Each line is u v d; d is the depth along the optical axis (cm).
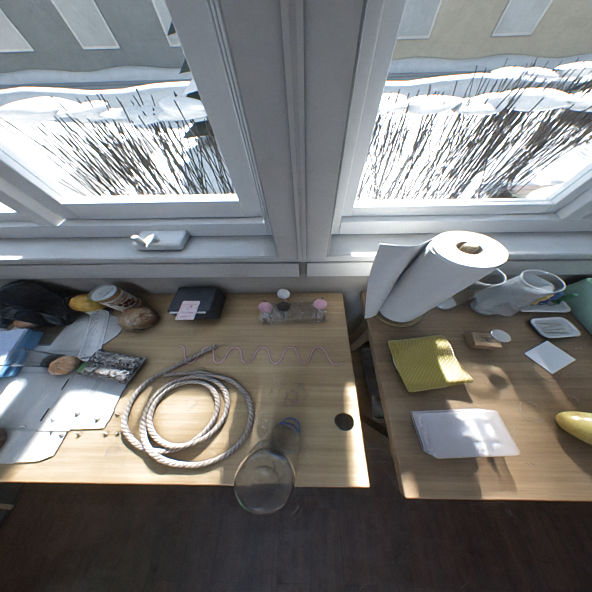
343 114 22.2
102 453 41.9
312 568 76.8
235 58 18.4
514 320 54.4
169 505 87.8
